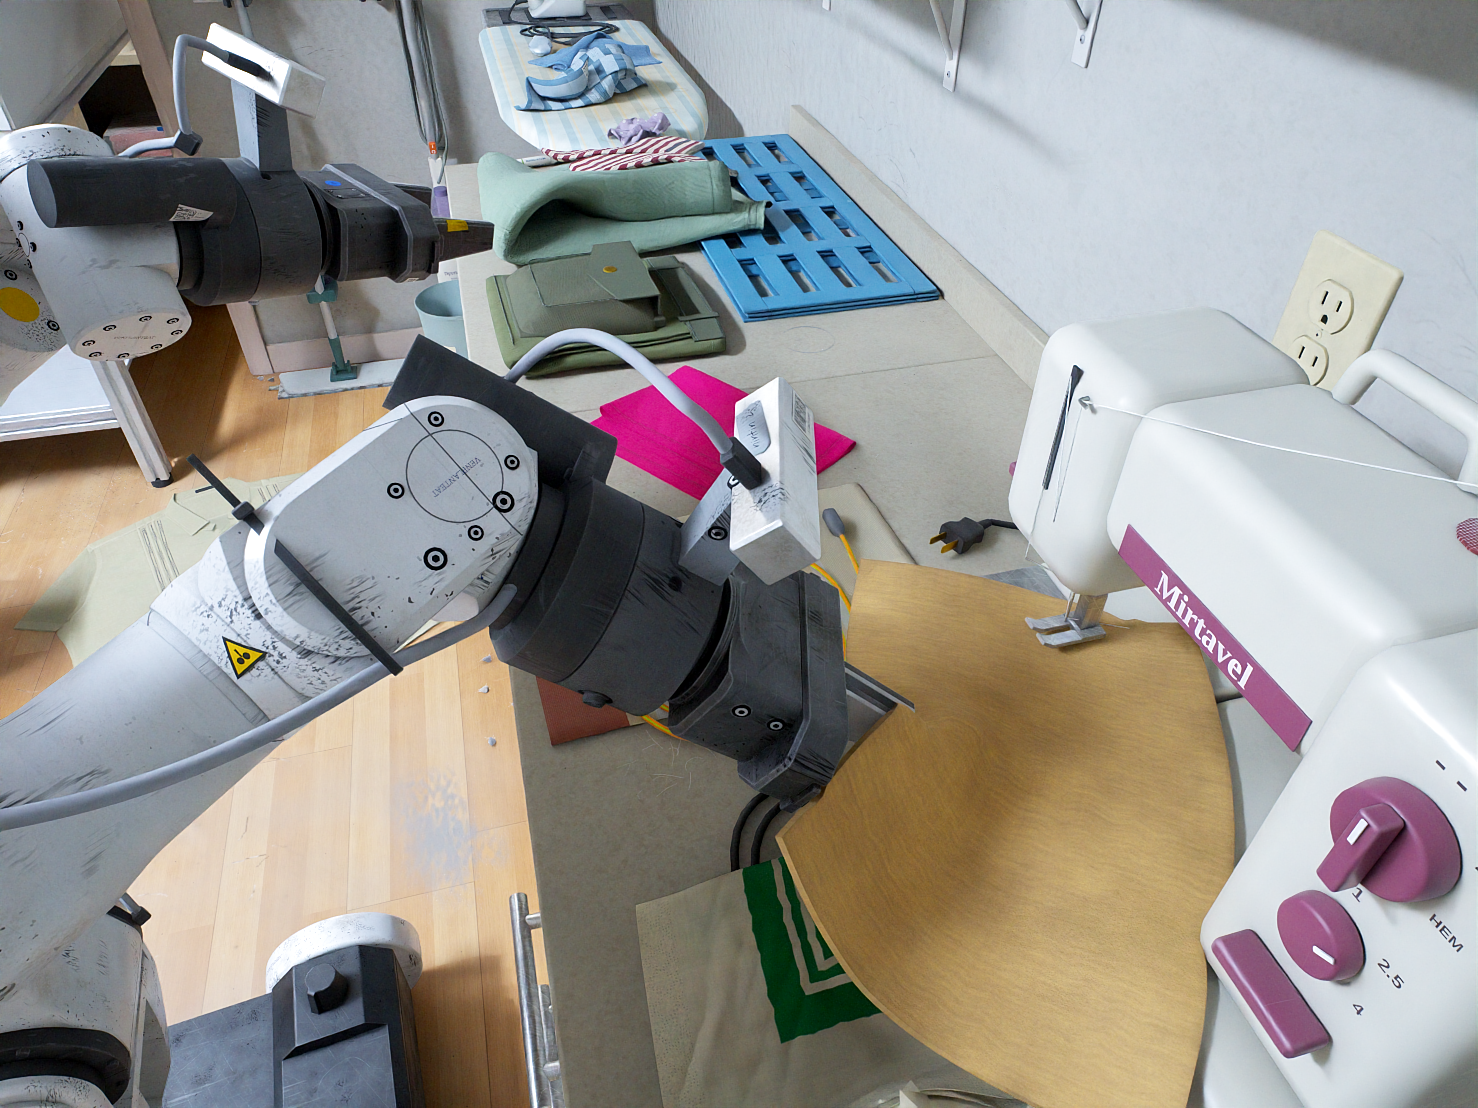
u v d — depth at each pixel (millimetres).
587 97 1715
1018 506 531
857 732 485
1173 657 565
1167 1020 408
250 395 2670
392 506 337
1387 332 589
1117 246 823
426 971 1446
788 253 1171
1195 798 491
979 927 453
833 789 437
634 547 396
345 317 2730
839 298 1078
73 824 296
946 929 452
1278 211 653
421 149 2510
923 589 609
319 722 1802
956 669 556
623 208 1162
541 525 389
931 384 967
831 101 1390
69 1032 727
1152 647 572
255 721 332
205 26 2224
